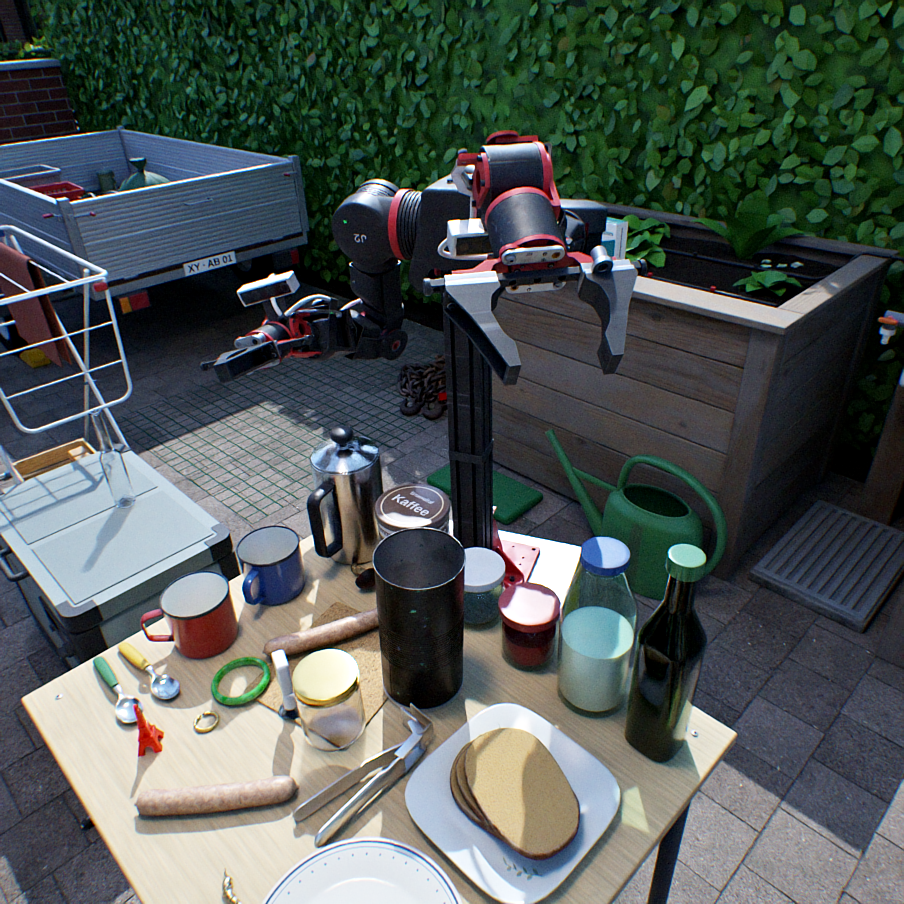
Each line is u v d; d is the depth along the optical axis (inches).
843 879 54.36
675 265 89.00
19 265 84.95
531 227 21.70
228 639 37.06
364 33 133.74
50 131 236.07
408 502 38.88
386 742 32.18
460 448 48.89
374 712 33.43
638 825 28.51
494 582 36.00
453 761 30.79
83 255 116.68
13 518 68.86
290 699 33.05
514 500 95.09
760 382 69.28
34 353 139.97
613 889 26.50
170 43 183.71
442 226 40.12
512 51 113.14
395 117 137.76
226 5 161.51
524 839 26.55
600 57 103.53
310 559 43.11
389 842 27.62
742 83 91.41
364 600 39.95
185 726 33.33
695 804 59.82
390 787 30.32
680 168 100.04
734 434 73.61
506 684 34.65
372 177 146.88
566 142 112.32
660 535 75.72
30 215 125.82
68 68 232.66
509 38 112.29
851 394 92.07
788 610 78.08
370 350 47.81
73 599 58.87
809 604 77.74
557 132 112.78
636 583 80.31
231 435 115.31
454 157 131.12
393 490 39.90
